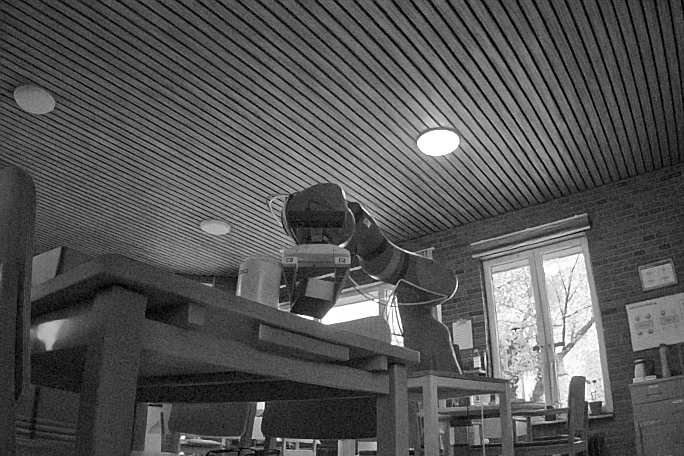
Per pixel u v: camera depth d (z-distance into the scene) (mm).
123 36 2922
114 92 3431
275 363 817
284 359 837
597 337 4224
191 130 3905
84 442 525
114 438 536
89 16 2739
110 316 582
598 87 3293
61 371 1489
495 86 3371
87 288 633
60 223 5559
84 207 5177
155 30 2895
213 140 4040
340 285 986
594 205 4584
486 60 3134
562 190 4727
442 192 4823
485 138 3966
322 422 1319
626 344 3956
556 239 4750
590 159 4185
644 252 4117
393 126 3855
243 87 3435
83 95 3441
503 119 3720
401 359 1079
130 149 4139
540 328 4612
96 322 596
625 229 4304
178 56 3123
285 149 4169
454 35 2960
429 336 1648
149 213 5302
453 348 1741
